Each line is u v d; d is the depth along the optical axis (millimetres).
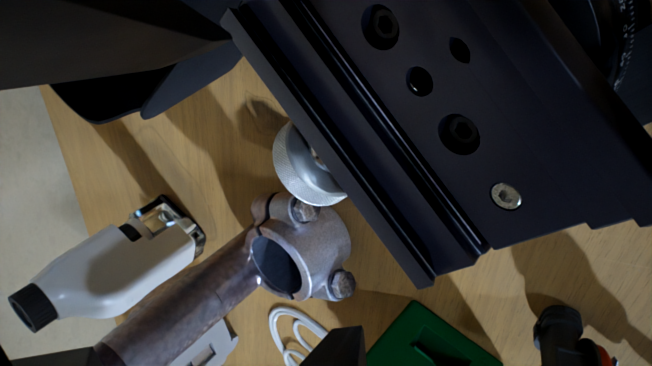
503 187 166
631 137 127
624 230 203
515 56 130
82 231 614
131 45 108
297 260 278
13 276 573
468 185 174
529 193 161
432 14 146
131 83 301
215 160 358
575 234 216
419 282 192
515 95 142
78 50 100
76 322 672
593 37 145
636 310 216
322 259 285
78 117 460
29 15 78
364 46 173
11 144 507
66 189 573
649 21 165
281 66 192
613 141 126
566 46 127
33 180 540
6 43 86
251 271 306
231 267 300
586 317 232
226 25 191
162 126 380
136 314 278
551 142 142
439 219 180
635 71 165
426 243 190
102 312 382
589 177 141
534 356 262
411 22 158
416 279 192
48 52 96
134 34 101
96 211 544
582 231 213
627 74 167
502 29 129
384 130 183
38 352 648
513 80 140
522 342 262
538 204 161
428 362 270
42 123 520
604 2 146
